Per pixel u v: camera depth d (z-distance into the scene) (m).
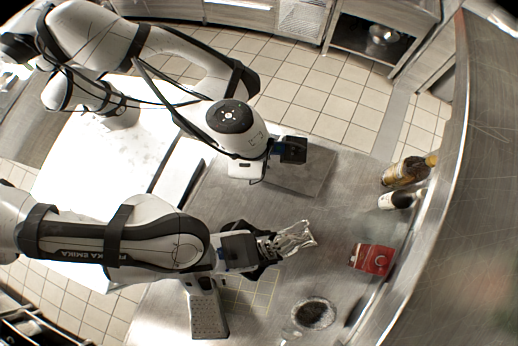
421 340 0.160
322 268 0.908
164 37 0.378
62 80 0.569
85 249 0.308
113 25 0.313
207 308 0.883
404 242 0.846
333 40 1.835
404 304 0.166
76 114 0.960
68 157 0.932
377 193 0.945
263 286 0.896
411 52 1.563
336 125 1.929
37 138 1.385
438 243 0.171
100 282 0.864
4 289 1.728
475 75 0.194
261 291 0.893
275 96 1.963
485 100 0.189
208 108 0.440
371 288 0.856
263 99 1.959
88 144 0.939
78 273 0.867
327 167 0.915
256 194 0.945
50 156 0.934
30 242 0.268
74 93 0.610
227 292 0.893
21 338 1.243
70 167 0.926
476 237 0.171
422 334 0.161
